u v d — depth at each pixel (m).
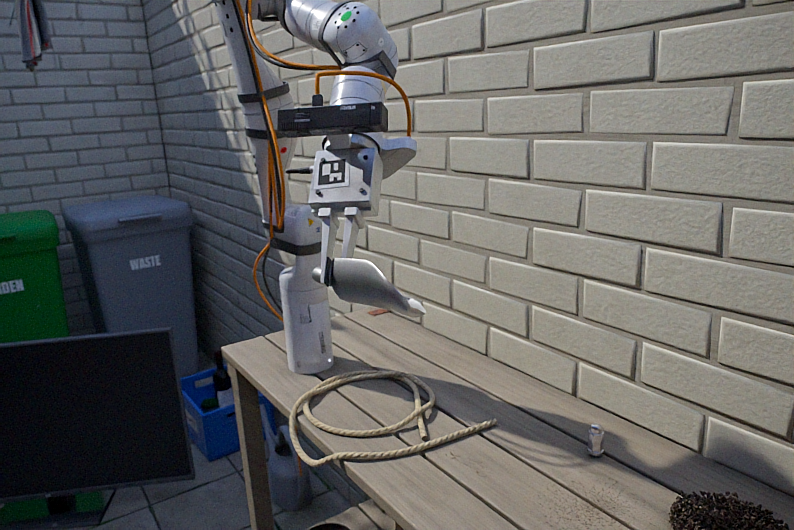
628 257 0.897
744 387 0.786
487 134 1.103
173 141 2.946
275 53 1.791
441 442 0.907
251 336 2.500
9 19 2.669
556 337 1.051
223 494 2.047
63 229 2.947
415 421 0.980
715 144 0.761
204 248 2.849
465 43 1.101
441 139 1.216
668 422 0.894
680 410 0.873
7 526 1.921
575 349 1.019
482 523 0.737
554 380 1.074
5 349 1.836
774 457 0.771
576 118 0.930
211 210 2.636
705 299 0.809
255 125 1.035
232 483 2.105
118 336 1.875
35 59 1.812
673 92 0.793
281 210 1.025
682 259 0.826
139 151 3.072
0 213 2.787
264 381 1.155
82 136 2.914
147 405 1.945
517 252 1.095
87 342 1.866
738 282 0.767
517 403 1.020
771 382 0.760
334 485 2.043
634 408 0.940
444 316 1.321
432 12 1.164
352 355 1.265
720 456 0.833
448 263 1.274
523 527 0.728
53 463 1.950
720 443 0.830
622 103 0.859
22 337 2.469
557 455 0.867
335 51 0.866
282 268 2.066
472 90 1.113
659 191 0.838
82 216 2.503
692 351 0.840
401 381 1.124
